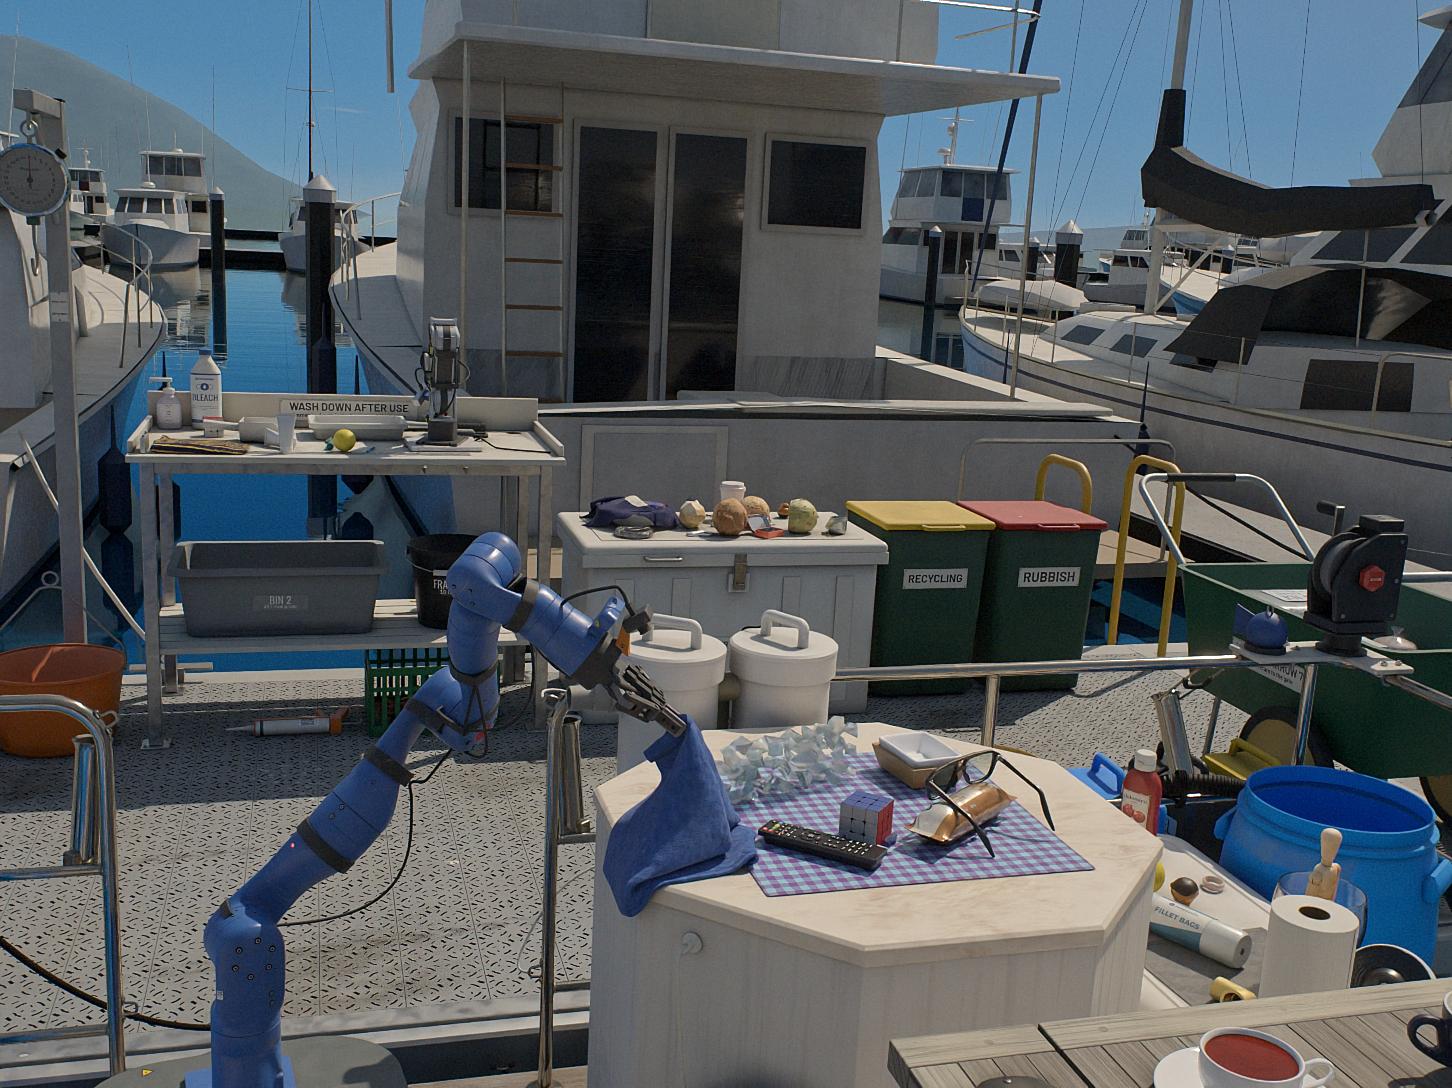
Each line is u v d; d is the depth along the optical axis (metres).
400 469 4.300
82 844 2.374
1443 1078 1.388
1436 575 2.948
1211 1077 1.283
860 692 4.912
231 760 4.207
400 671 4.436
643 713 1.866
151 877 3.451
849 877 1.844
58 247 4.340
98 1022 2.831
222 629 4.363
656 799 1.867
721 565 4.651
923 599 5.042
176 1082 2.147
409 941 3.218
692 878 1.812
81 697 4.131
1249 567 4.530
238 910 1.966
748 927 1.741
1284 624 2.871
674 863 1.809
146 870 3.488
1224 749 4.769
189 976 3.018
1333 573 2.853
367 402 4.764
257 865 3.545
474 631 1.891
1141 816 2.647
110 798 2.344
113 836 2.360
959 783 2.187
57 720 4.112
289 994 2.970
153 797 3.916
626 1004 1.914
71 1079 2.663
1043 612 5.188
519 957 2.644
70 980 2.978
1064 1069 1.368
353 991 2.995
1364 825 2.831
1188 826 3.566
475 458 4.307
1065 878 1.881
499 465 4.379
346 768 4.194
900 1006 1.704
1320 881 2.045
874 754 2.291
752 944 1.750
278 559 4.686
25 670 4.360
